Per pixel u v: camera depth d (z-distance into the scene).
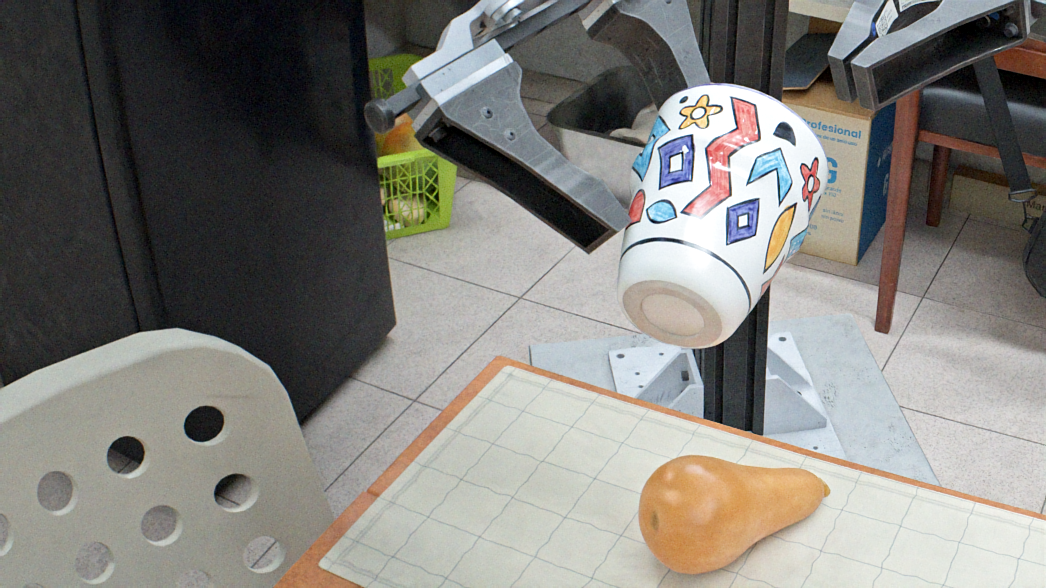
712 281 0.457
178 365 0.602
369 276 1.828
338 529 0.655
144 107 1.265
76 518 0.563
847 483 0.767
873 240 2.484
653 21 0.514
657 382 1.174
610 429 0.775
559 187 0.452
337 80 1.634
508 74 0.451
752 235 0.473
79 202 1.319
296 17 1.503
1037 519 0.763
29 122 1.282
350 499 1.639
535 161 0.447
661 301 0.463
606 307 2.152
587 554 0.678
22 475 0.530
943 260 2.461
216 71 1.372
